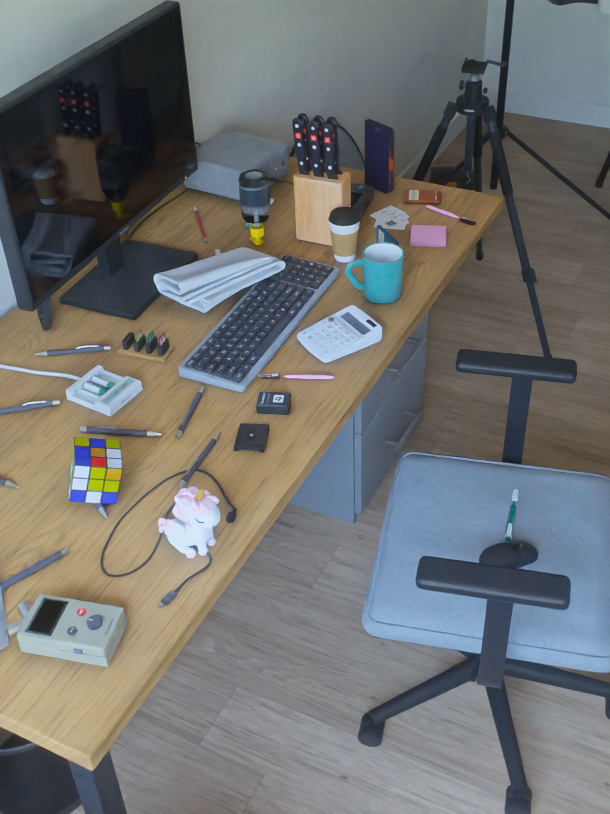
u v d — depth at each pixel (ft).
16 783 6.535
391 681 7.069
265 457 5.332
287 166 7.888
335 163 6.792
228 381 5.790
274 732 6.780
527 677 6.689
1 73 6.031
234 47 8.335
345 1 9.988
